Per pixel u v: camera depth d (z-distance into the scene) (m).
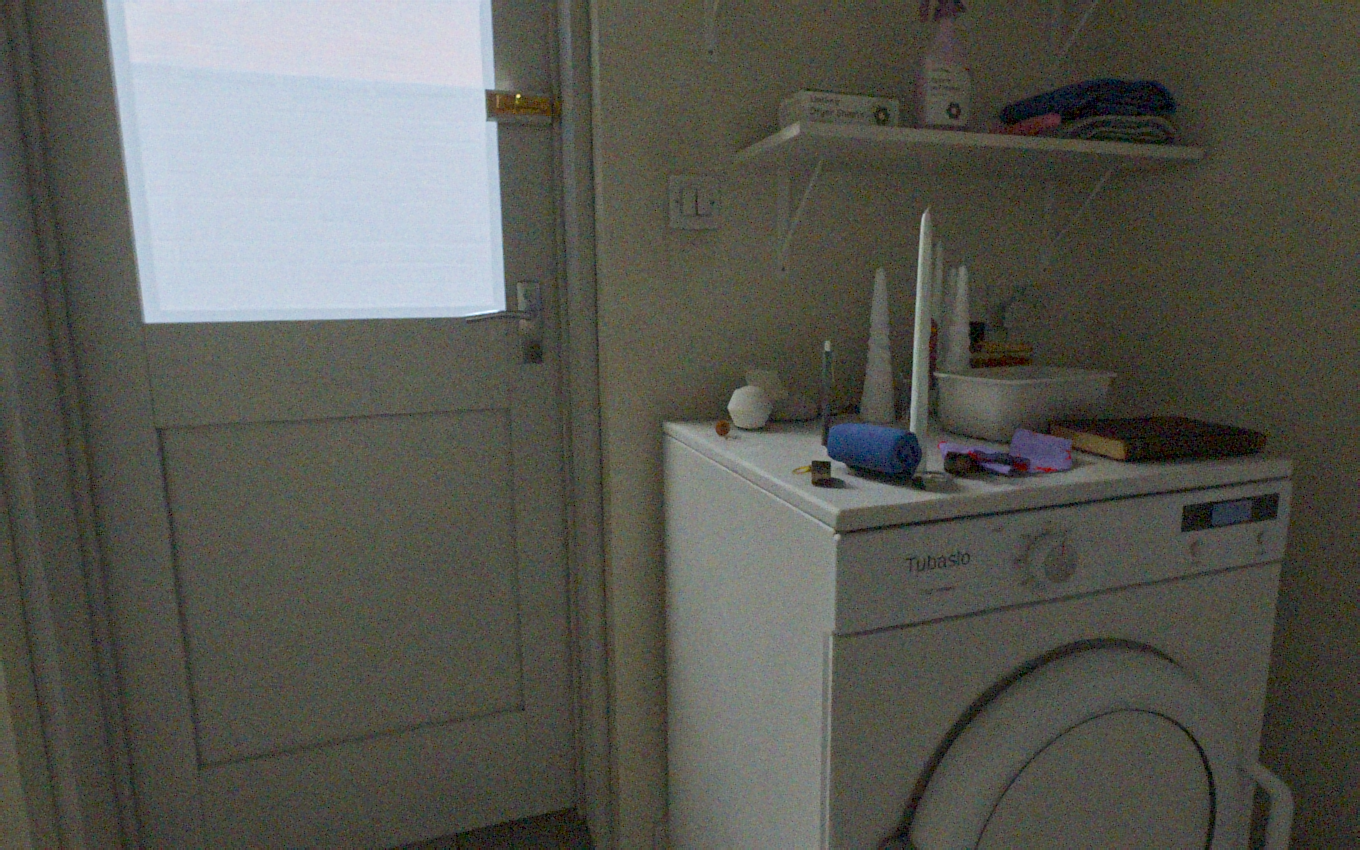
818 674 0.709
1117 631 0.788
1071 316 1.442
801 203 1.150
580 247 1.190
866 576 0.672
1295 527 1.129
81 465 1.120
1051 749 0.731
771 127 1.195
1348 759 1.080
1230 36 1.177
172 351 1.157
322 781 1.323
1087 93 1.144
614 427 1.184
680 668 1.153
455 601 1.366
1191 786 0.803
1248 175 1.163
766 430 1.063
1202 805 0.815
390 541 1.314
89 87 1.077
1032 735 0.707
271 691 1.287
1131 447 0.819
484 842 1.402
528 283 1.307
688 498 1.063
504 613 1.398
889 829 0.728
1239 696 0.866
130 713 1.210
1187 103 1.250
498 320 1.305
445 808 1.401
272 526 1.250
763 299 1.233
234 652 1.259
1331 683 1.095
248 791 1.285
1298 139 1.094
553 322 1.336
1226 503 0.806
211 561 1.228
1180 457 0.850
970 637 0.726
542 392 1.347
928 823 0.709
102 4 1.068
